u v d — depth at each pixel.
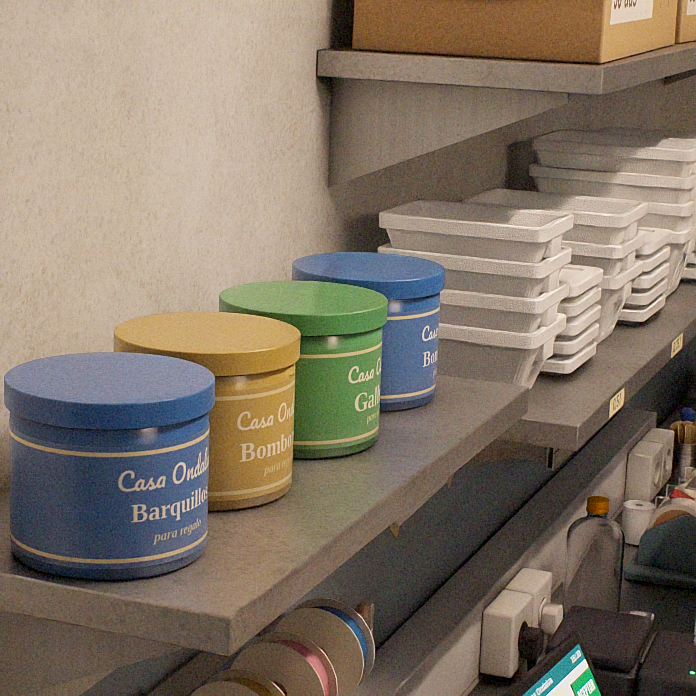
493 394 1.535
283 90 1.597
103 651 1.102
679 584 2.542
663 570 2.569
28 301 1.236
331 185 1.719
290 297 1.352
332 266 1.484
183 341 1.195
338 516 1.198
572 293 1.776
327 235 1.736
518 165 2.326
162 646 1.084
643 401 3.276
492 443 1.710
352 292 1.379
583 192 2.214
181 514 1.077
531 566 2.374
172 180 1.416
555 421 1.644
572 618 2.072
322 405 1.315
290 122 1.620
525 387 1.563
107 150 1.313
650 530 2.570
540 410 1.680
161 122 1.387
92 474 1.046
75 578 1.065
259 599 1.052
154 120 1.376
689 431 3.054
